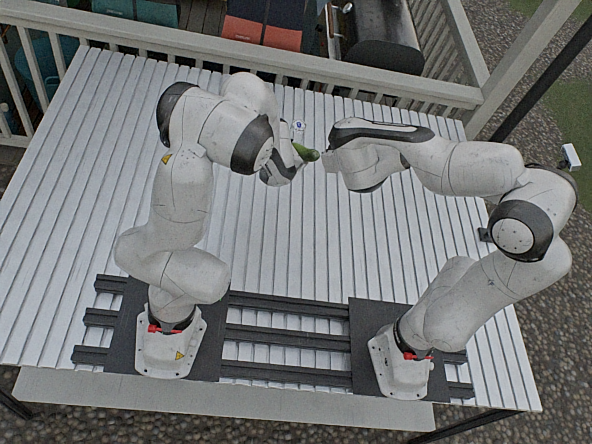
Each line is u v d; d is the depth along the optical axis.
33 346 1.153
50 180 1.441
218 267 0.920
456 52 2.557
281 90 1.944
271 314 1.359
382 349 1.262
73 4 2.635
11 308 1.194
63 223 1.366
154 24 1.953
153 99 1.745
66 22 1.805
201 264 0.907
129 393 1.739
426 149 0.875
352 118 1.017
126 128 1.633
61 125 1.576
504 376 1.398
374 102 2.180
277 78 2.065
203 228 0.835
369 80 2.035
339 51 2.242
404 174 1.815
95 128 1.617
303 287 1.421
